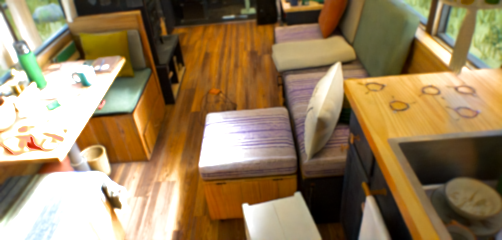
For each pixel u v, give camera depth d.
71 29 2.478
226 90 3.177
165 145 2.578
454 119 1.093
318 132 1.573
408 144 1.028
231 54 3.821
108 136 2.303
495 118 1.080
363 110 1.174
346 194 1.566
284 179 1.728
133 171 2.368
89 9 2.545
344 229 1.644
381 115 1.142
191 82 3.360
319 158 1.664
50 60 2.228
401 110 1.153
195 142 2.578
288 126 1.886
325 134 1.604
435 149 1.041
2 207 1.484
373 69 2.149
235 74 3.422
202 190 2.171
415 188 0.871
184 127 2.749
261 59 3.654
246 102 2.979
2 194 1.556
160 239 1.891
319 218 1.862
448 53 1.717
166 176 2.301
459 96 1.197
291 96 2.163
